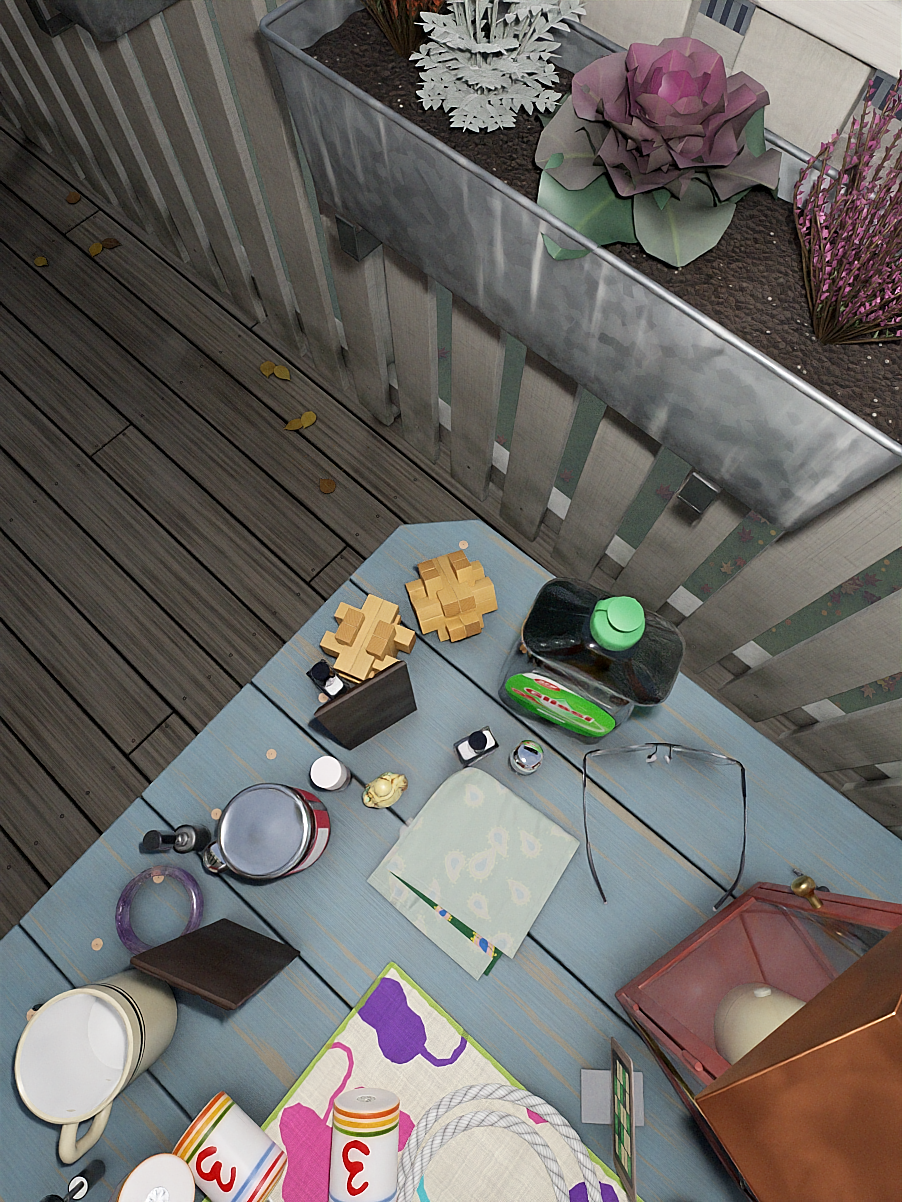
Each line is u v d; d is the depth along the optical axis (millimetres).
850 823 602
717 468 533
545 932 570
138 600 1426
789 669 1065
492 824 595
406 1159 506
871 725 1016
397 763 616
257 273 1396
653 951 566
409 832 590
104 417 1577
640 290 444
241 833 494
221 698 1358
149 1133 520
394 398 1425
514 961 563
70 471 1528
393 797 577
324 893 579
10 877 1243
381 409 1463
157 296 1698
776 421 447
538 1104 519
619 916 575
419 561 683
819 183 354
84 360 1631
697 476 518
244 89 953
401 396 1341
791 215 492
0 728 1334
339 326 1436
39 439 1556
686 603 1232
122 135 1363
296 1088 529
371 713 540
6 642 1393
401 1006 550
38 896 1232
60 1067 493
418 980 558
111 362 1630
